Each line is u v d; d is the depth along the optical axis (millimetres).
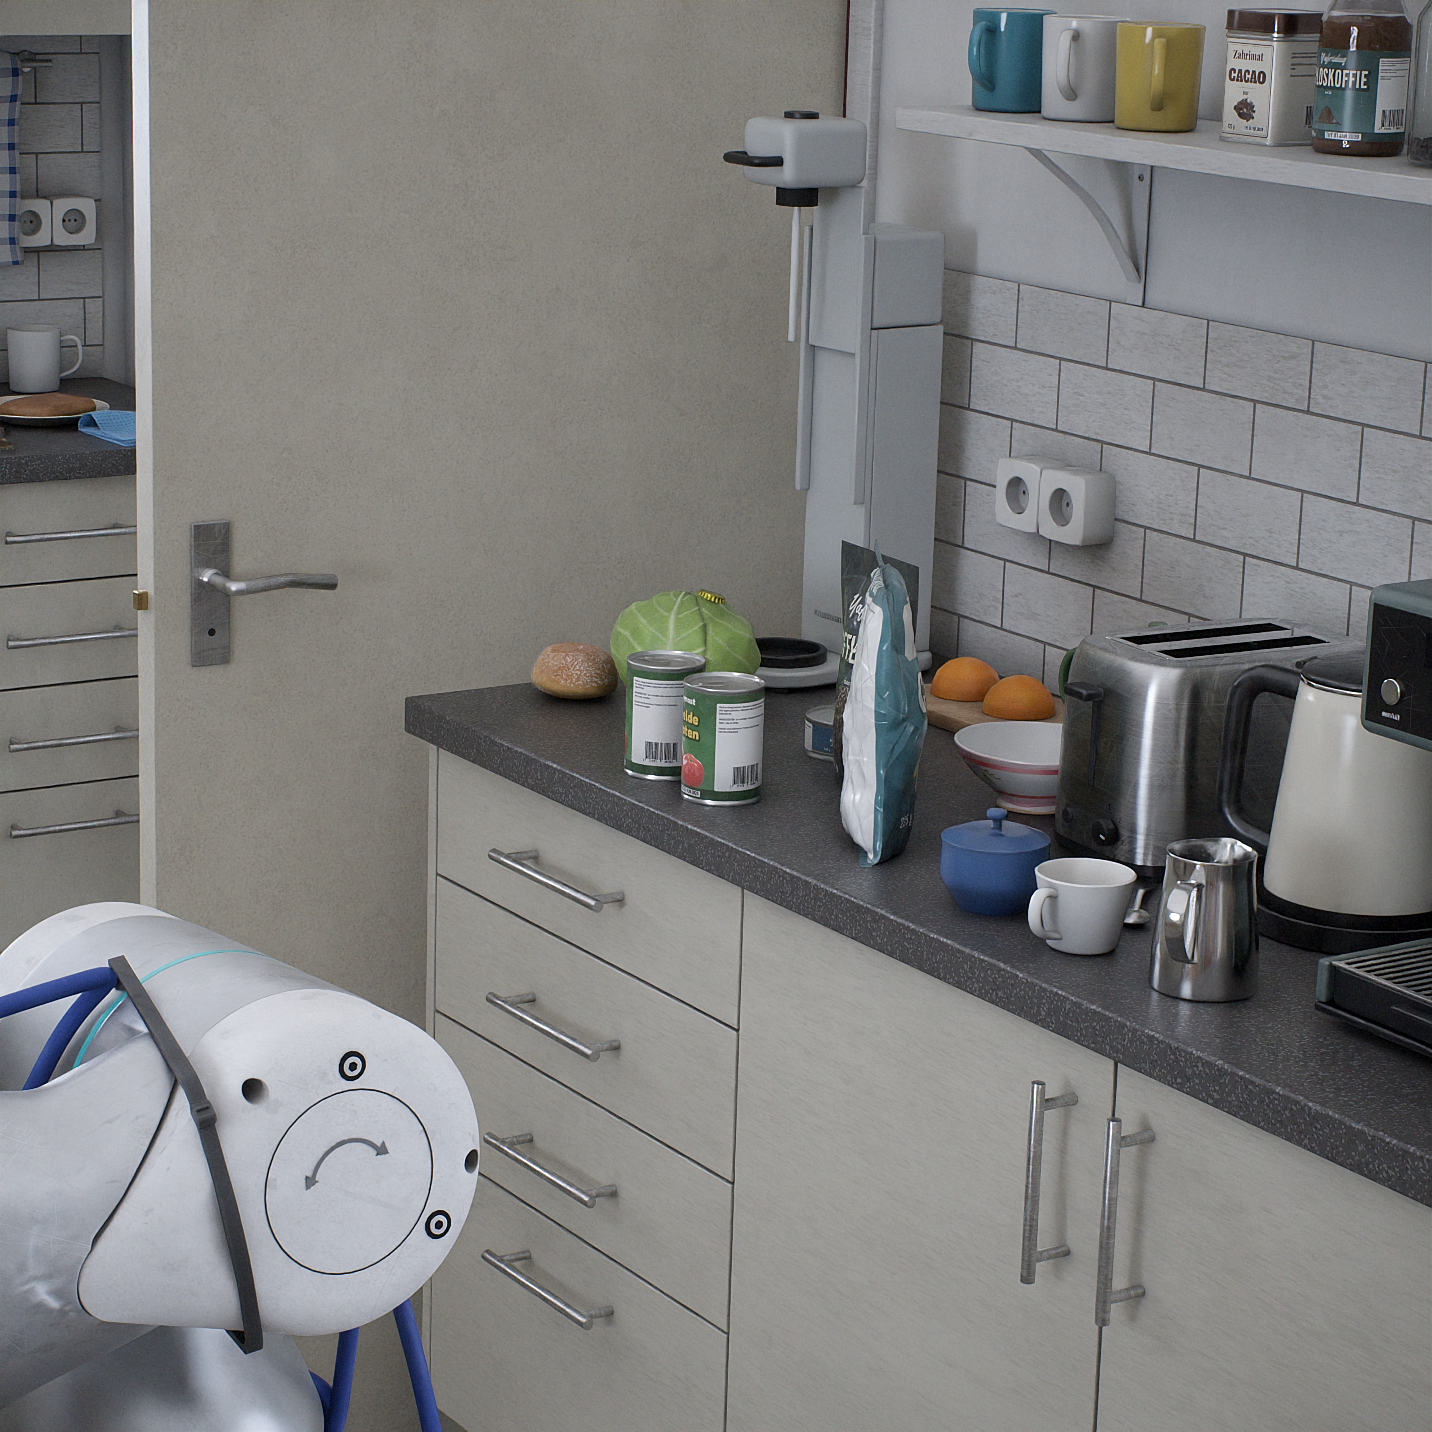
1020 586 3802
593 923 3464
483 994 3667
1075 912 2877
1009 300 3765
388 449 3762
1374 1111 2562
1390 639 2666
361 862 3854
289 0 3590
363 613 3789
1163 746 3071
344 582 3768
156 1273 1021
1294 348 3407
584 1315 3486
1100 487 3641
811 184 3644
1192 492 3553
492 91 3737
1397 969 2718
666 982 3362
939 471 3900
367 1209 1053
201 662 3692
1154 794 3081
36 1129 1023
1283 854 2953
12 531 5010
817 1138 3175
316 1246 1045
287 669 3754
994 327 3791
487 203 3763
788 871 3114
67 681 5106
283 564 3724
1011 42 3471
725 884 3257
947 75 3824
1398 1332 2569
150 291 3578
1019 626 3810
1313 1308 2643
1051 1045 2874
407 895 3895
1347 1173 2596
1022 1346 2951
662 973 3366
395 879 3883
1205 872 2772
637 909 3392
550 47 3763
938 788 3388
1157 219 3564
